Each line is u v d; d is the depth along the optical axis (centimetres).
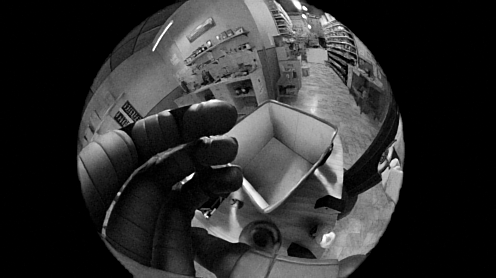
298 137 35.0
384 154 8.7
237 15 69.1
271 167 45.7
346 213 51.5
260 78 160.8
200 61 185.5
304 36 321.5
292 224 31.9
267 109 37.3
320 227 22.1
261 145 48.8
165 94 259.3
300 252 17.7
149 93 212.1
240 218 40.4
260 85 166.4
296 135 35.2
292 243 25.9
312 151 32.8
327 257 44.9
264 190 43.0
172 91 276.1
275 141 49.2
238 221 39.8
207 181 6.2
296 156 42.1
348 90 162.1
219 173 6.3
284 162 43.9
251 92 179.3
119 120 152.7
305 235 27.2
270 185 42.6
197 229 6.3
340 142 41.4
